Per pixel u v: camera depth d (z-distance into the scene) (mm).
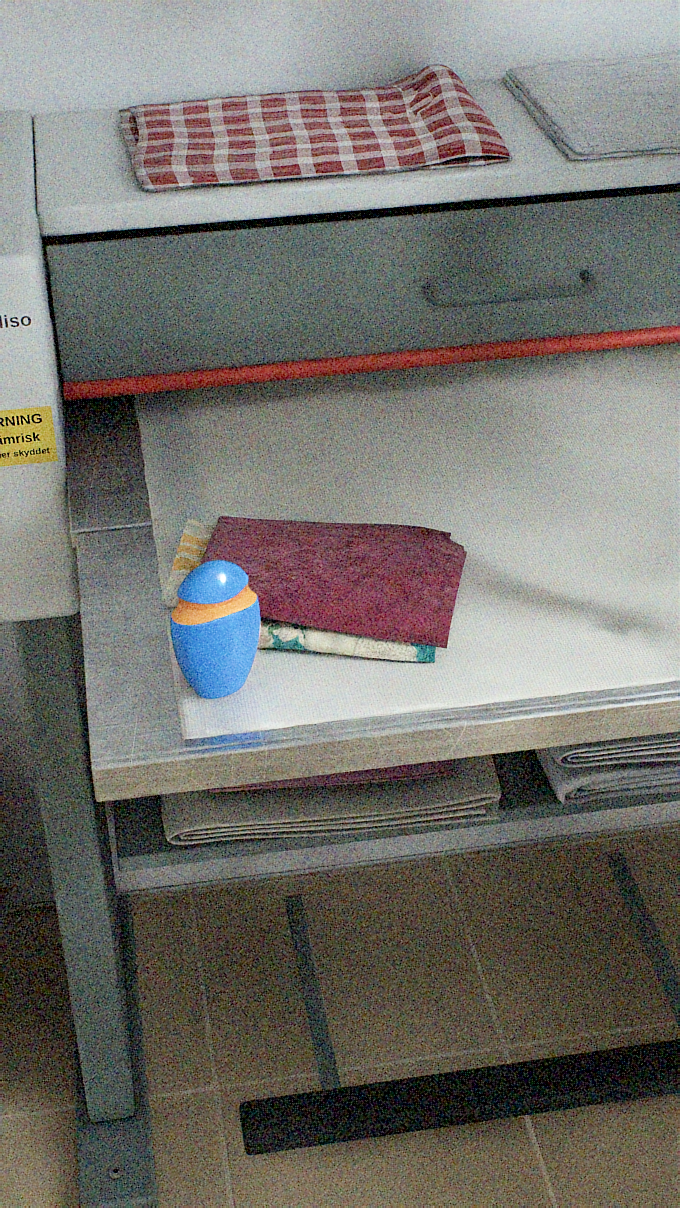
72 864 1727
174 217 1483
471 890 2266
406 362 1561
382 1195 1869
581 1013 2081
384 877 2292
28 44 1700
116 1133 1911
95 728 1177
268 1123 1837
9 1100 1994
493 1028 2065
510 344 1572
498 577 1317
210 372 1541
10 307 1376
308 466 1473
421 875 2293
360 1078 2006
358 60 1759
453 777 1816
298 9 1723
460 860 2316
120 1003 1842
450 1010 2091
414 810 1786
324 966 2158
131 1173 1865
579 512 1395
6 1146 1939
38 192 1498
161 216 1480
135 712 1191
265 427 1536
